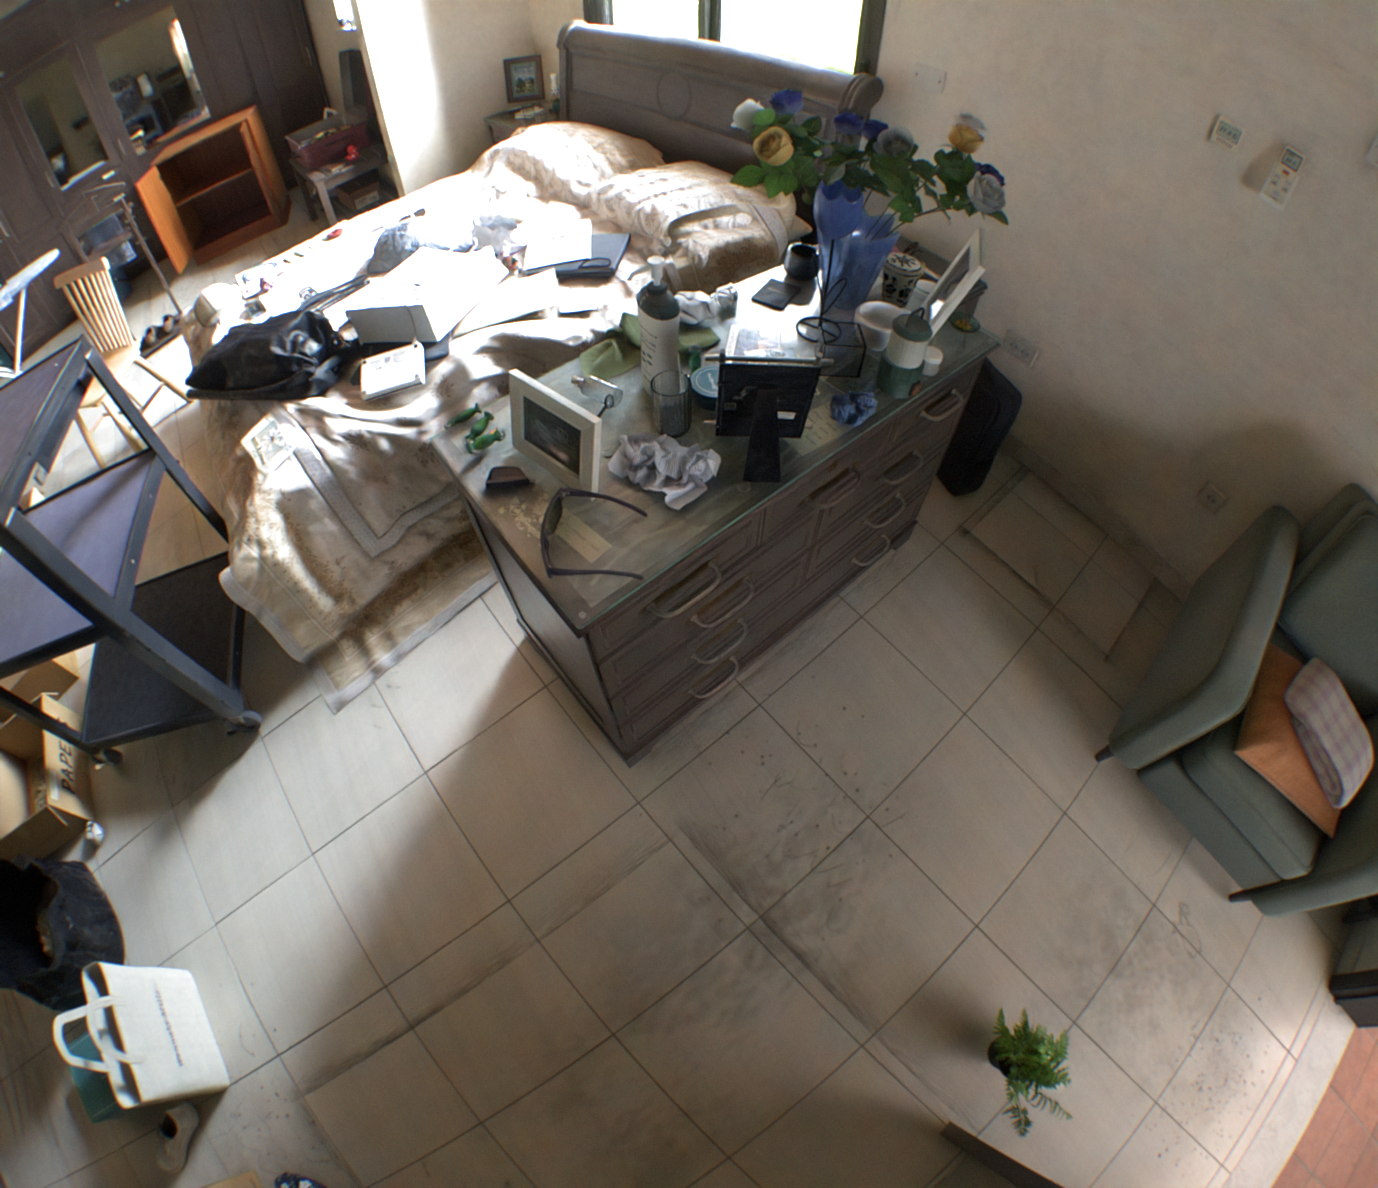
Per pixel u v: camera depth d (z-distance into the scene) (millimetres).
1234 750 1022
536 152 2167
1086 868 1340
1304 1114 809
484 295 1750
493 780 1489
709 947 1284
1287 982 1063
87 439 1987
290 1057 1057
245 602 1331
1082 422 1781
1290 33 584
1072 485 1944
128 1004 843
